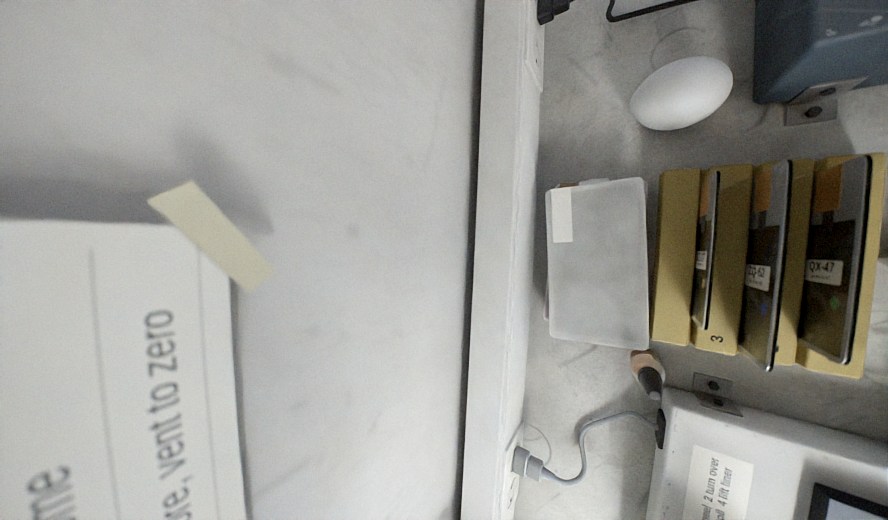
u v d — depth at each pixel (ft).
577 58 0.987
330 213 0.532
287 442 0.475
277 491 0.460
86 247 0.233
